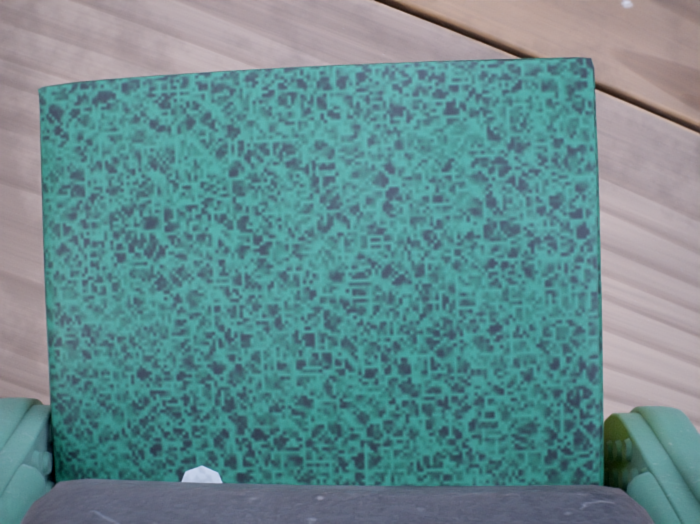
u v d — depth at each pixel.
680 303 0.340
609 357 0.333
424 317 0.127
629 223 0.337
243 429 0.130
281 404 0.129
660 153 0.340
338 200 0.128
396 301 0.128
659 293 0.338
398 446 0.128
